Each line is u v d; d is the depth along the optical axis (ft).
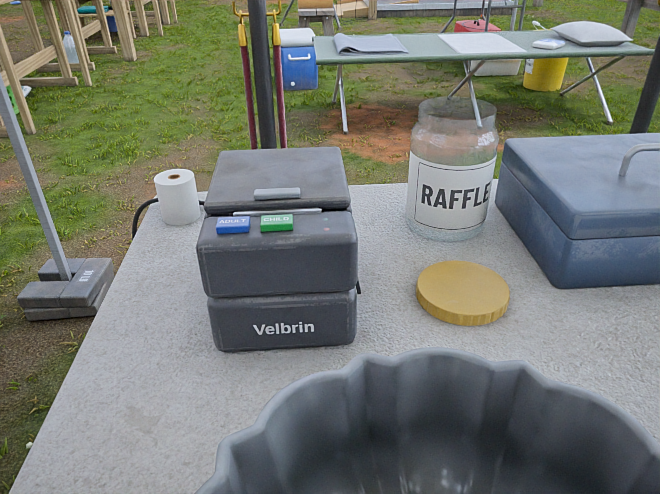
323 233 1.347
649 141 2.102
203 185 8.066
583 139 2.129
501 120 10.460
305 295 1.440
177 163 8.804
